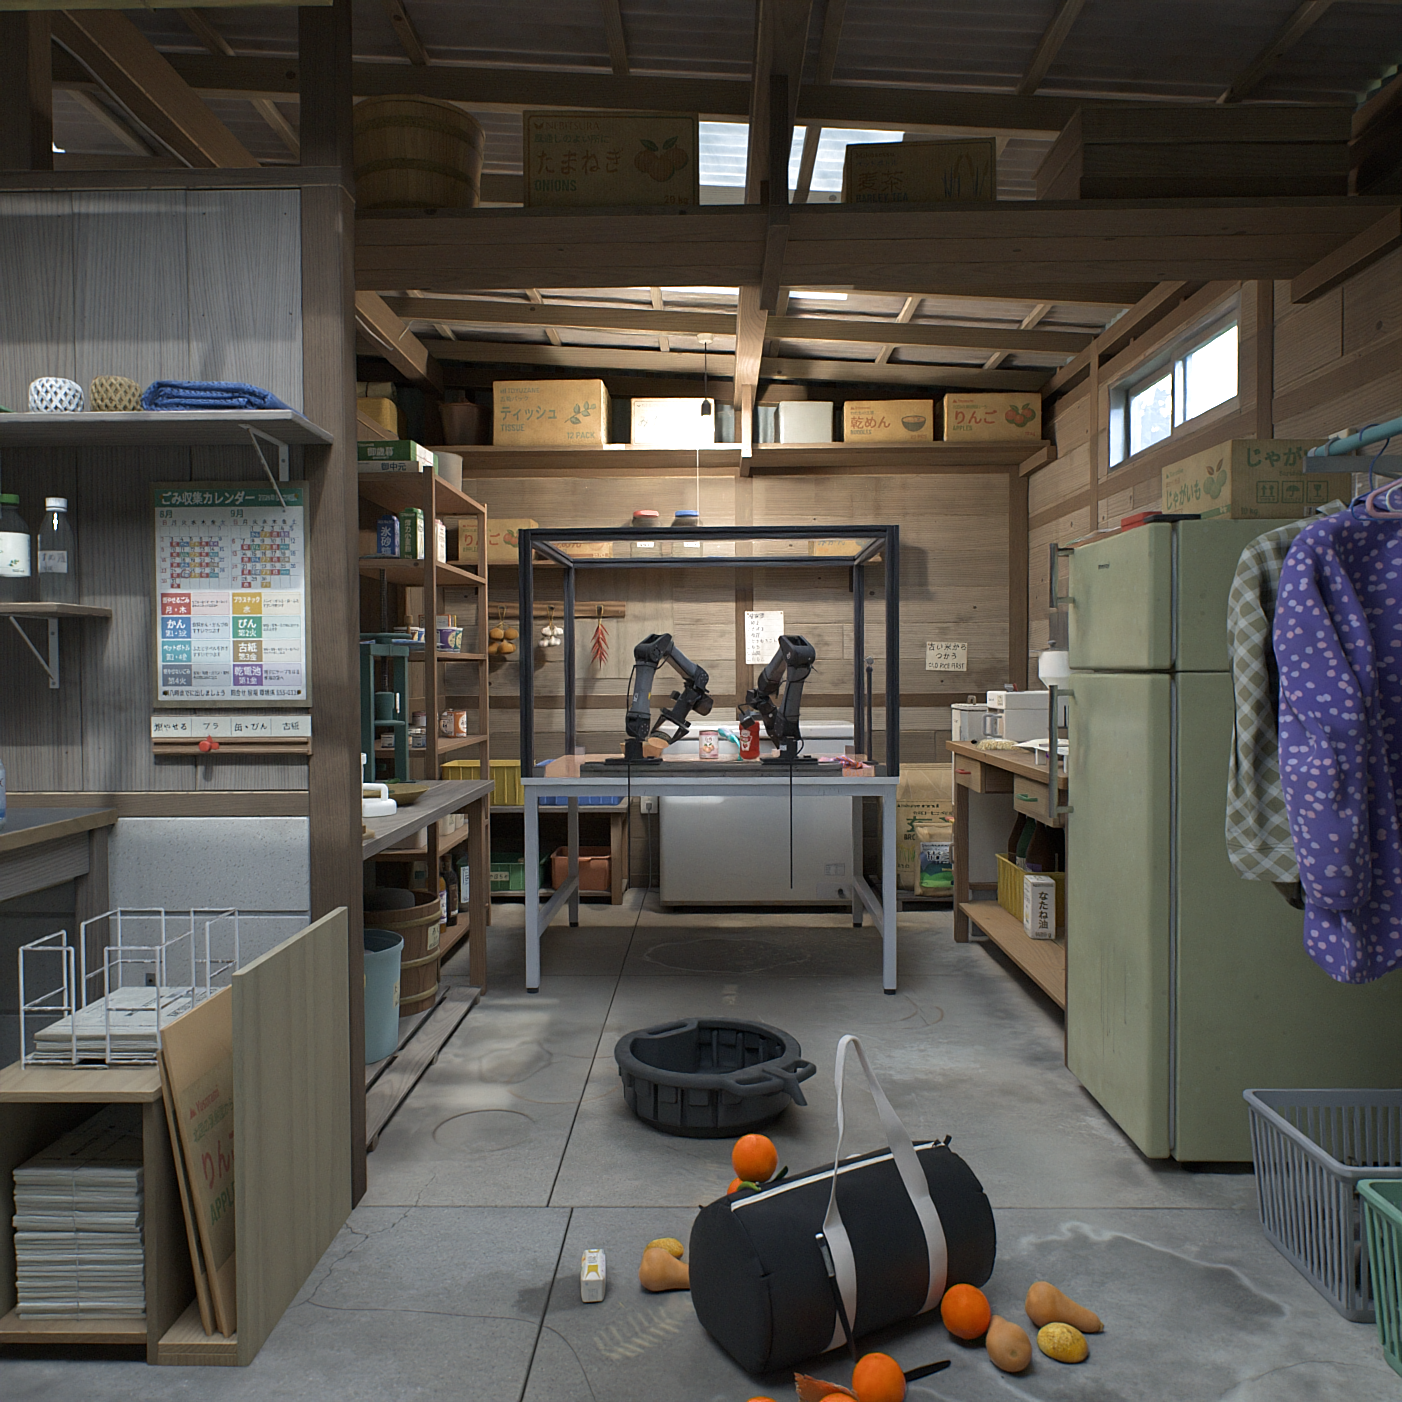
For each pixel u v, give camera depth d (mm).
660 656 3800
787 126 2375
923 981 3844
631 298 4664
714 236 2551
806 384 5570
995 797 4494
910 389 5556
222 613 2201
